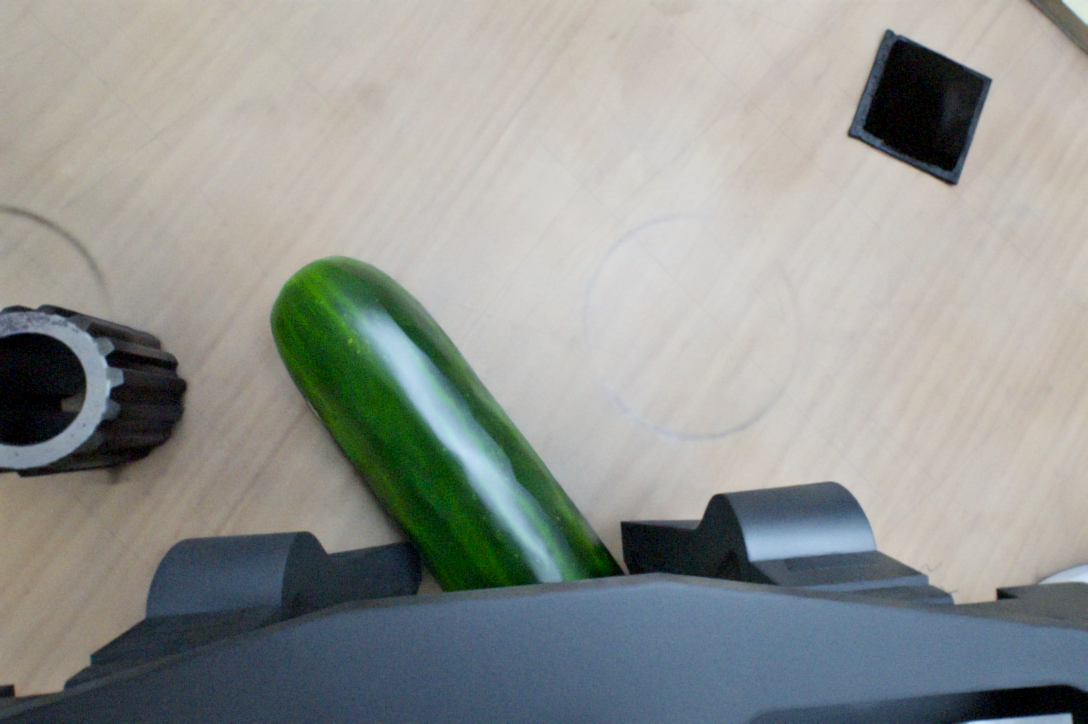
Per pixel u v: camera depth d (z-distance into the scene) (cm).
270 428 17.2
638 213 19.0
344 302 14.2
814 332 19.3
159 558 16.6
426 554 14.8
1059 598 7.8
